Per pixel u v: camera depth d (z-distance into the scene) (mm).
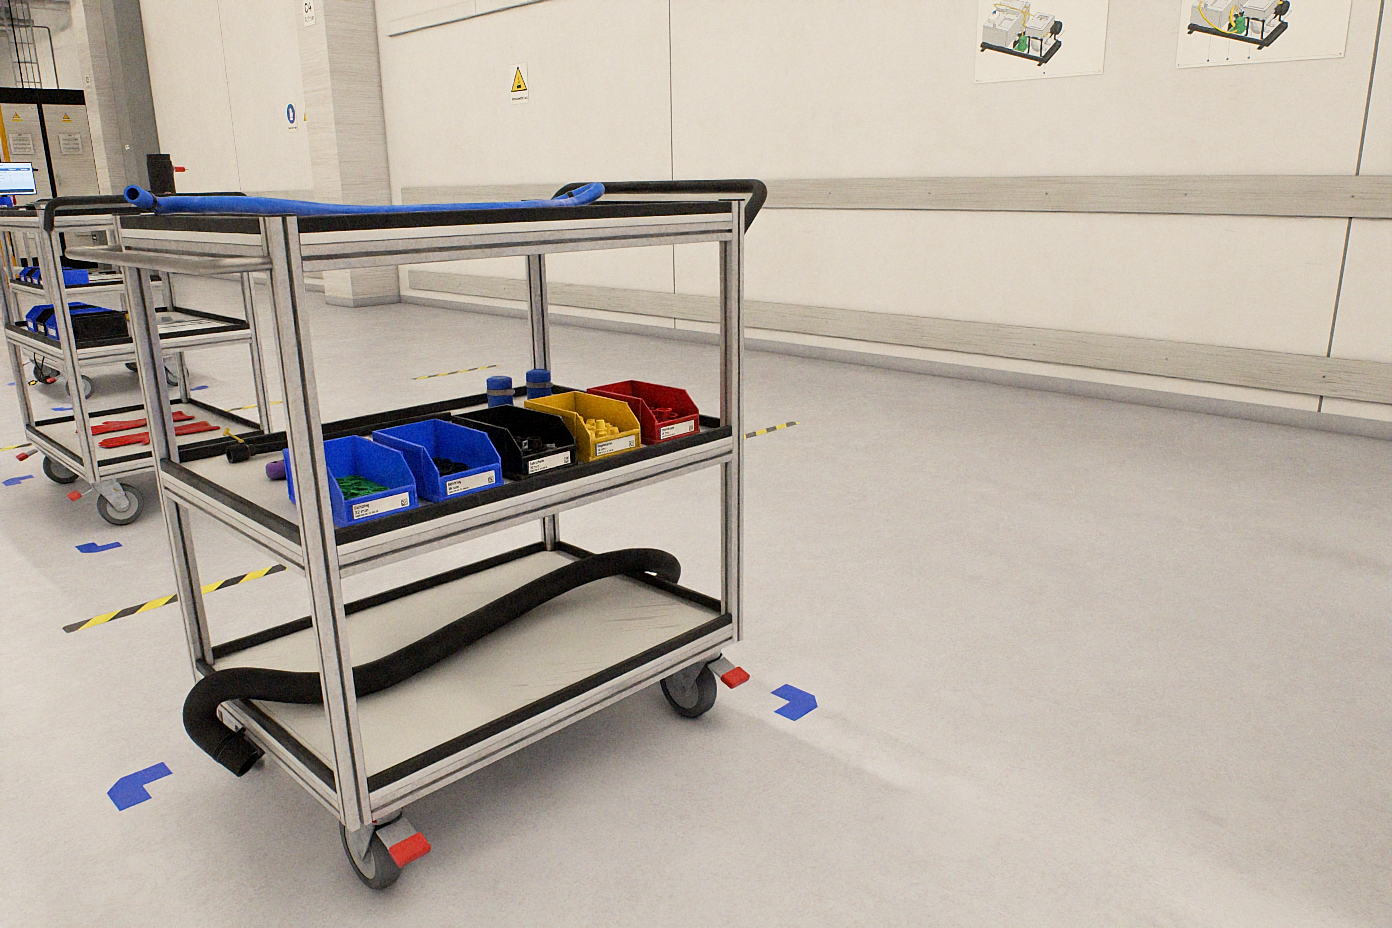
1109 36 4016
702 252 5887
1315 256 3670
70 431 3184
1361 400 3649
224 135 10362
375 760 1315
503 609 1699
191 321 3166
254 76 9572
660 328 6279
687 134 5767
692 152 5770
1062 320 4427
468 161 7355
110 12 11229
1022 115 4349
